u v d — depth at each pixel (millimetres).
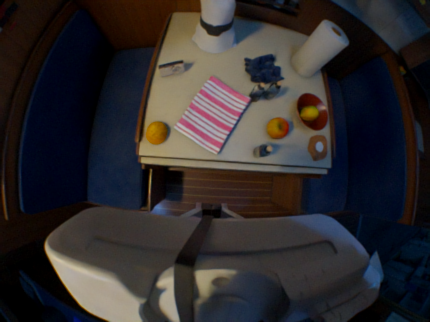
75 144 625
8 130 209
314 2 383
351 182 842
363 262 51
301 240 83
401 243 1529
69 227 62
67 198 561
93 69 645
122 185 735
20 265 527
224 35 473
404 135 445
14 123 240
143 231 85
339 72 843
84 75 584
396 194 470
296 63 545
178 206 1219
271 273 53
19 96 235
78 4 306
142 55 786
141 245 73
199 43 531
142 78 778
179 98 529
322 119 533
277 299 53
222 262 51
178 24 549
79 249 53
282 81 571
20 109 258
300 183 880
